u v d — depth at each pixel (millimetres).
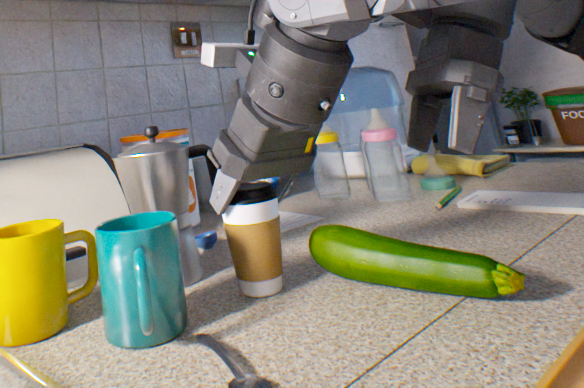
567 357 331
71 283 608
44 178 688
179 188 591
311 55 435
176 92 1085
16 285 469
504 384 313
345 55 449
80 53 972
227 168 479
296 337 409
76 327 488
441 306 431
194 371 377
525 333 370
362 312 439
